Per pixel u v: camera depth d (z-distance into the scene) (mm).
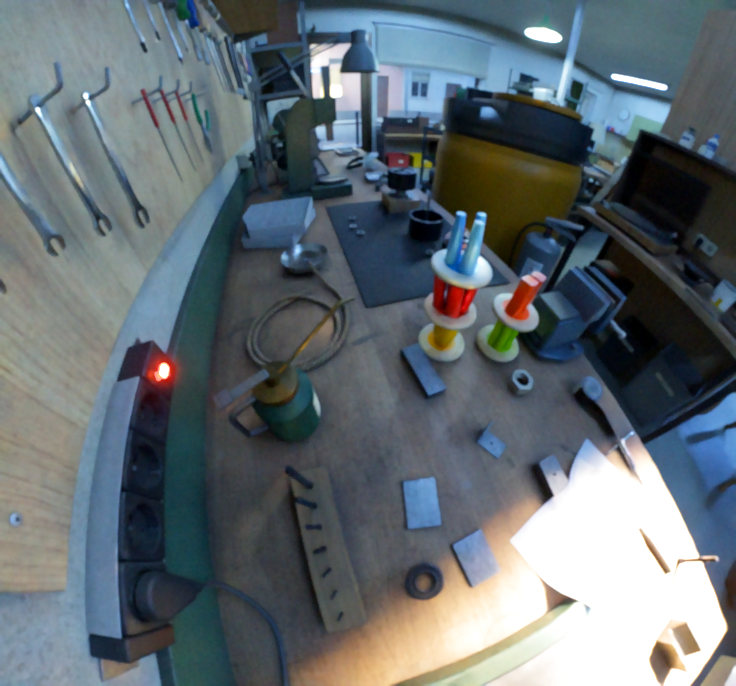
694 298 618
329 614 181
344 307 478
